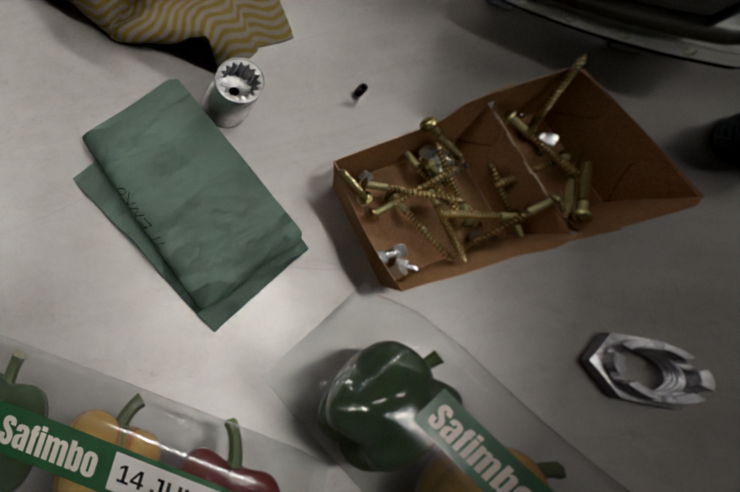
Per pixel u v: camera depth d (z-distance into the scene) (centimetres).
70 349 50.6
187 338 50.8
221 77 51.7
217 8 54.9
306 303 51.5
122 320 51.2
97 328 51.0
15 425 41.0
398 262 51.2
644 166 49.9
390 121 55.6
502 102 51.7
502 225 50.3
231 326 51.0
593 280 52.0
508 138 50.8
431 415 41.2
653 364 50.4
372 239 52.8
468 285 51.9
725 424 49.5
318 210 53.5
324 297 51.6
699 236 52.9
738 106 55.5
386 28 57.9
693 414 49.6
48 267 52.3
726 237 52.9
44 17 58.3
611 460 48.7
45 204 53.7
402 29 57.9
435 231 53.0
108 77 56.8
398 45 57.4
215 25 54.0
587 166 51.8
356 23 58.0
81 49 57.5
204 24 53.9
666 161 49.0
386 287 51.8
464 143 54.1
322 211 53.5
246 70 52.7
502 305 51.4
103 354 50.5
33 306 51.5
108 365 50.3
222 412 49.4
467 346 50.6
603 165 51.9
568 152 52.5
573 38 57.4
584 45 57.2
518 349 50.6
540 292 51.7
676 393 48.8
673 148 54.7
